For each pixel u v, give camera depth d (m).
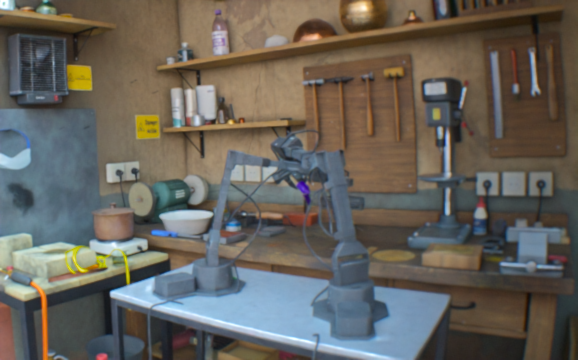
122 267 1.791
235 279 1.545
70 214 2.130
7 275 1.675
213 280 1.452
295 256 1.559
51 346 2.031
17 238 1.862
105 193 2.272
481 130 1.558
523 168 1.440
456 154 1.634
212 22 2.504
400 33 1.628
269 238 1.838
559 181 1.341
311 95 2.090
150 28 2.515
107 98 2.300
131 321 2.234
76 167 2.162
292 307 1.258
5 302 1.585
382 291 1.281
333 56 2.017
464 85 1.442
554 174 1.355
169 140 2.582
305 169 1.460
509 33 1.457
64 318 2.086
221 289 1.454
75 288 1.632
